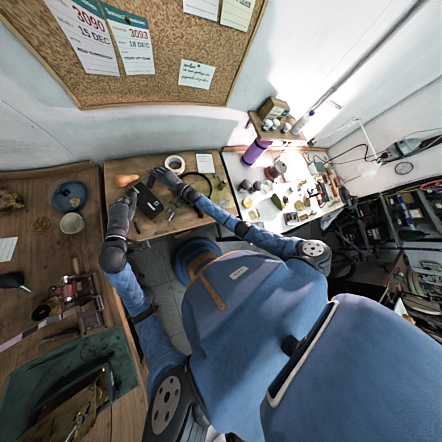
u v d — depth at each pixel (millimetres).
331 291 1357
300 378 110
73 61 255
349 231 2147
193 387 186
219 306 329
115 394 402
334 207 1201
